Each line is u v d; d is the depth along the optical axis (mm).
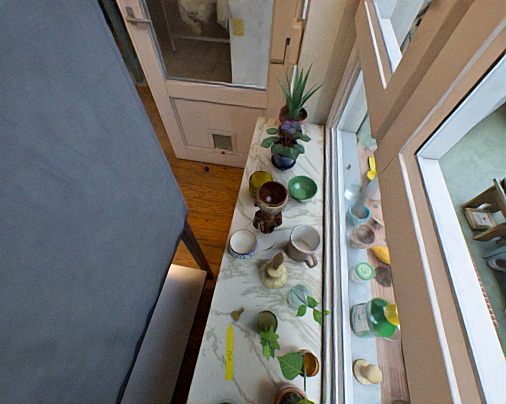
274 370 527
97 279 395
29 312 284
